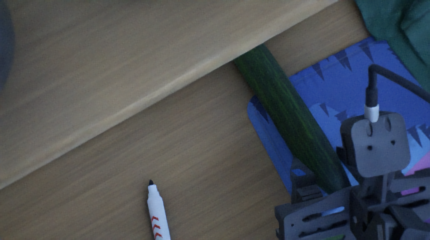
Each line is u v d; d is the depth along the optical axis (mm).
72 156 857
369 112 663
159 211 832
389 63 878
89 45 413
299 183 755
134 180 853
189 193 850
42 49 412
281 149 858
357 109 867
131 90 408
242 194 850
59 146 404
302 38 885
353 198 718
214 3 418
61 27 415
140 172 854
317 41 884
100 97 407
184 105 869
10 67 410
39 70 410
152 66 411
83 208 846
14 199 848
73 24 415
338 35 886
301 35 886
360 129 665
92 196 849
